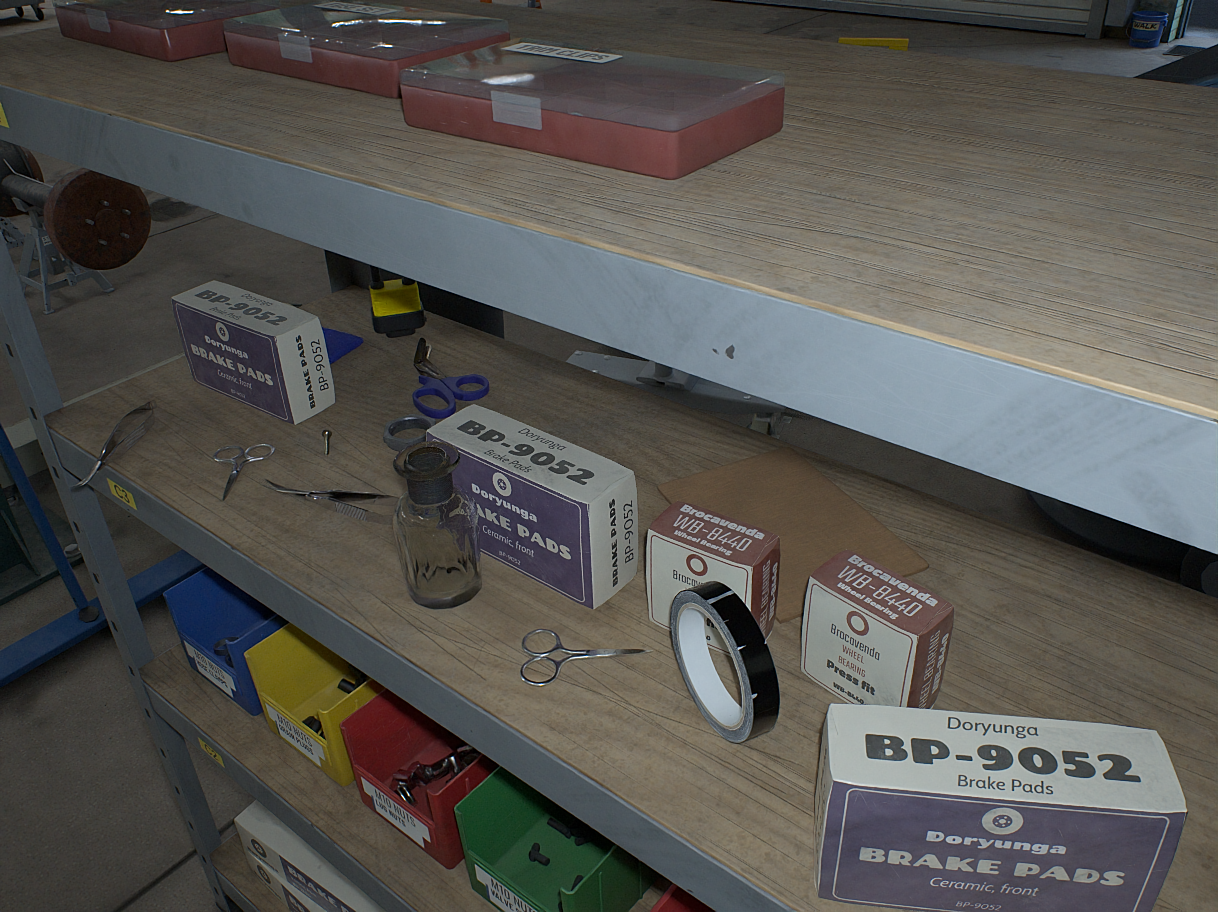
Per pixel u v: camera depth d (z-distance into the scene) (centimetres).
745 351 44.3
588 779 69.3
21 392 110.8
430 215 53.9
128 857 168.3
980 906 58.9
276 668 121.9
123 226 323.2
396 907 106.1
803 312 41.5
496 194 53.7
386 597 85.5
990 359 37.2
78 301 360.7
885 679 69.9
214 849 155.2
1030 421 37.2
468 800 99.8
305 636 123.9
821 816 59.0
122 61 86.0
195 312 111.0
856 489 96.1
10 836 172.5
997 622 80.4
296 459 103.9
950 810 55.0
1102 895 56.9
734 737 69.4
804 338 42.0
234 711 126.9
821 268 44.1
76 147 77.1
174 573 221.3
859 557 73.3
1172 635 78.4
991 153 56.6
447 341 125.1
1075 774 55.1
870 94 68.0
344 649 85.6
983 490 246.2
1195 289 41.0
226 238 407.7
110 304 357.4
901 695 69.4
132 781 181.5
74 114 74.9
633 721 73.2
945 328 38.9
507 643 80.4
